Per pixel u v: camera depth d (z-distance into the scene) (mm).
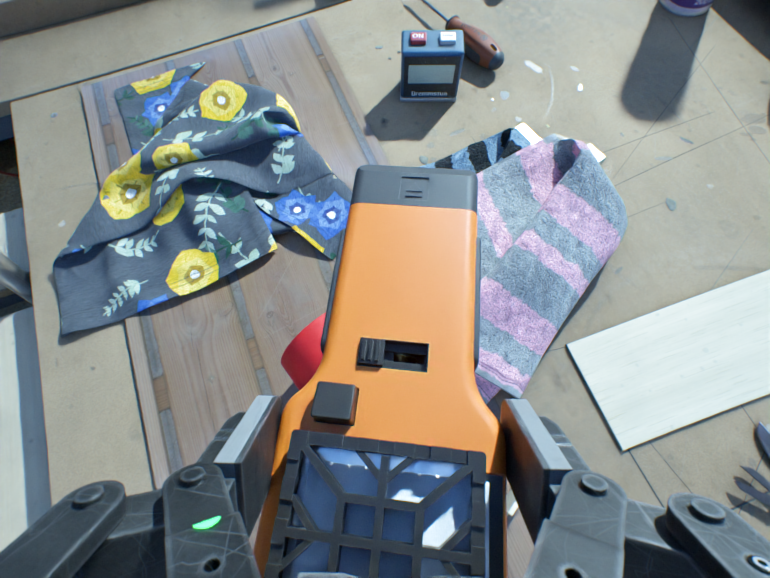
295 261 357
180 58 451
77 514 82
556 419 308
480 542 106
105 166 400
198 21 539
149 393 319
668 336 325
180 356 329
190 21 539
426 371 134
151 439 307
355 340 139
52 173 403
